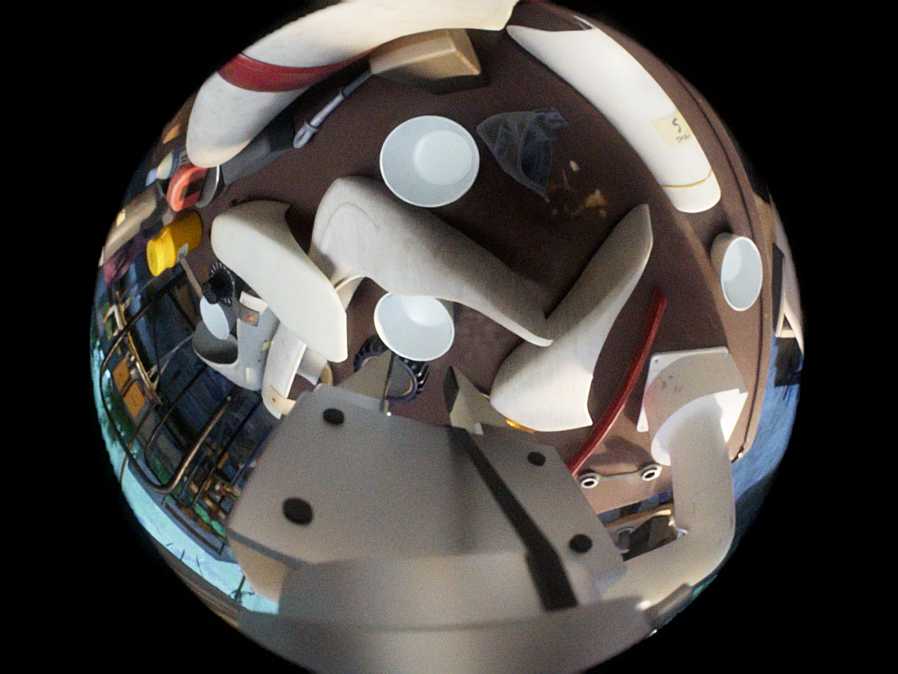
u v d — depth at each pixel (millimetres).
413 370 378
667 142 141
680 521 191
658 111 123
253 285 286
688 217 220
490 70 196
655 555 181
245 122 114
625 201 238
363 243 255
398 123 247
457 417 151
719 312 257
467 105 225
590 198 248
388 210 244
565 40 109
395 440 86
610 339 323
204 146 131
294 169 293
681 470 230
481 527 61
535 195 262
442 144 251
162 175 216
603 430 362
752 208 159
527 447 102
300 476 59
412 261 239
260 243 253
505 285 254
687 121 152
